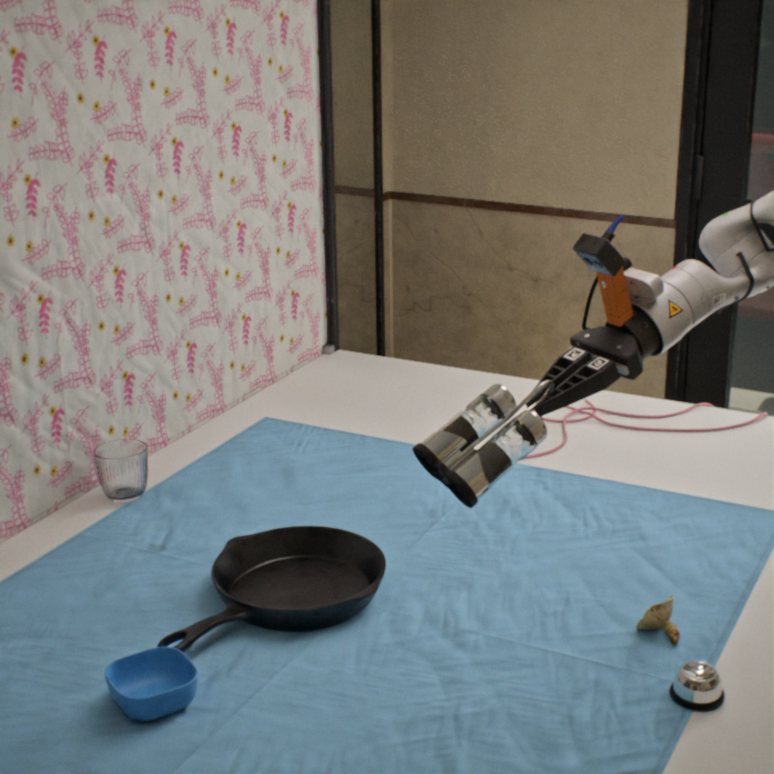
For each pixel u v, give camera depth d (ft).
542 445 7.523
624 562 6.158
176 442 7.631
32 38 6.115
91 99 6.551
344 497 6.879
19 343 6.342
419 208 10.909
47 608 5.813
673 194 9.807
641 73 9.640
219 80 7.522
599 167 10.028
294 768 4.705
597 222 10.167
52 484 6.720
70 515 6.719
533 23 9.929
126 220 6.946
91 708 5.076
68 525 6.609
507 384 8.498
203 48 7.337
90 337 6.820
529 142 10.247
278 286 8.454
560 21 9.820
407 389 8.431
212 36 7.397
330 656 5.411
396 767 4.704
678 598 5.831
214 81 7.479
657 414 7.962
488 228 10.650
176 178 7.290
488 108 10.329
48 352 6.542
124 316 7.052
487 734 4.885
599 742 4.830
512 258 10.627
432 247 10.964
